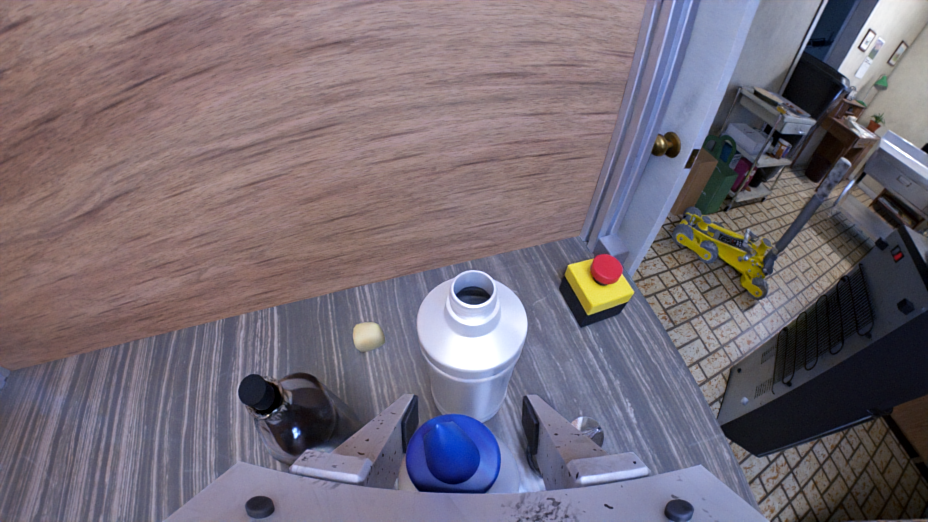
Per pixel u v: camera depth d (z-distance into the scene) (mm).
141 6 132
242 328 410
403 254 439
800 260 1677
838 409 594
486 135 337
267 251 359
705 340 1334
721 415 1066
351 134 290
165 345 381
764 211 2003
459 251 469
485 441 88
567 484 76
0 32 89
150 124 198
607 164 408
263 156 272
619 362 388
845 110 1886
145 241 277
